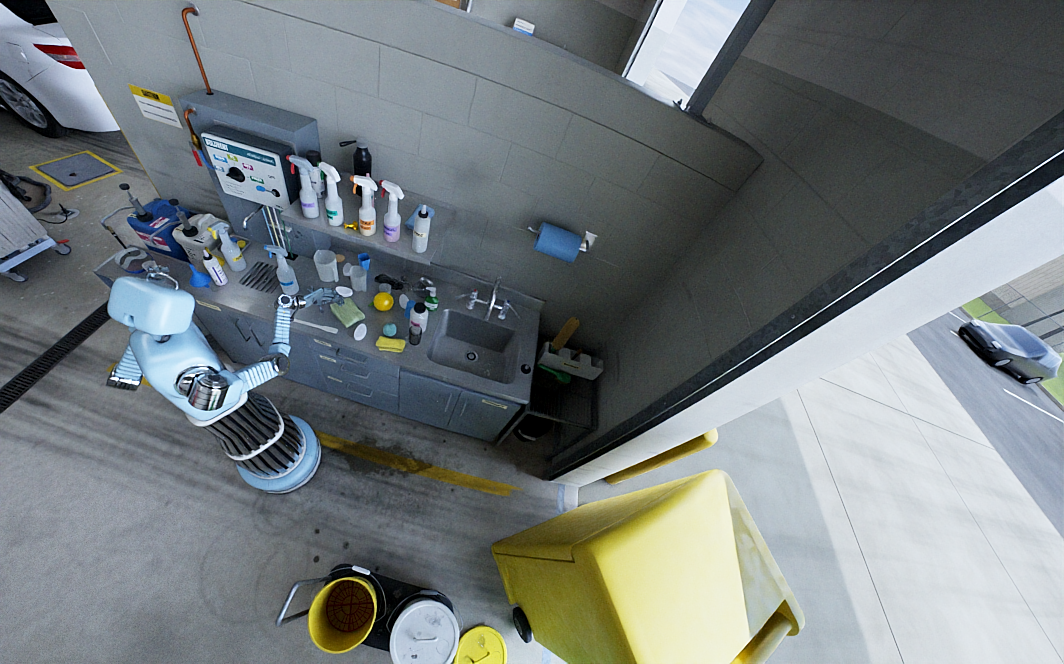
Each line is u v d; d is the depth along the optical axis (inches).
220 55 43.96
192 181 64.53
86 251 85.71
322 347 63.94
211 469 67.37
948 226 20.12
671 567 38.52
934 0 25.23
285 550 63.67
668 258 63.25
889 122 27.81
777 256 38.89
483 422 79.46
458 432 88.16
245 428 48.30
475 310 75.37
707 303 50.77
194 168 61.72
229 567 58.45
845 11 35.20
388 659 58.14
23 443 56.48
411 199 61.10
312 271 67.75
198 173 62.65
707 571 39.48
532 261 70.19
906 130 26.10
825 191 33.76
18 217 65.88
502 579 71.93
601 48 174.10
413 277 75.55
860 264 26.06
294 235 64.56
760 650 36.27
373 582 61.64
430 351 71.18
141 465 62.64
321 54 43.05
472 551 75.75
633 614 34.03
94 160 106.56
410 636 49.43
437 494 81.51
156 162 61.45
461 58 41.86
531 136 49.52
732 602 37.87
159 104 50.86
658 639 33.07
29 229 68.83
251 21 40.09
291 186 51.97
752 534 44.77
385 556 69.46
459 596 69.01
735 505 46.91
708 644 34.06
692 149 46.31
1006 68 19.55
